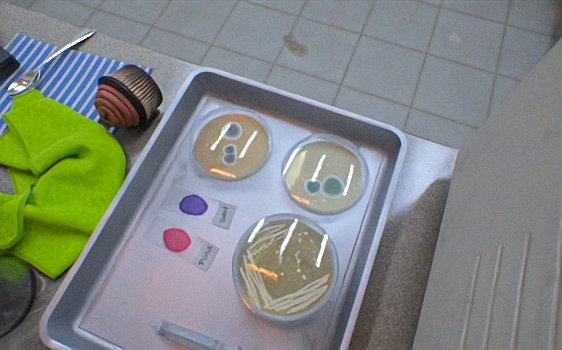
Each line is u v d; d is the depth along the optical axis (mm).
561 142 191
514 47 1613
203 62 1587
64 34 484
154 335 334
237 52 1608
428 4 1719
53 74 456
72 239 367
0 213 346
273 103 418
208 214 380
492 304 200
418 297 350
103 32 1659
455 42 1626
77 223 359
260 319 339
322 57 1595
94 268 347
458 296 249
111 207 350
